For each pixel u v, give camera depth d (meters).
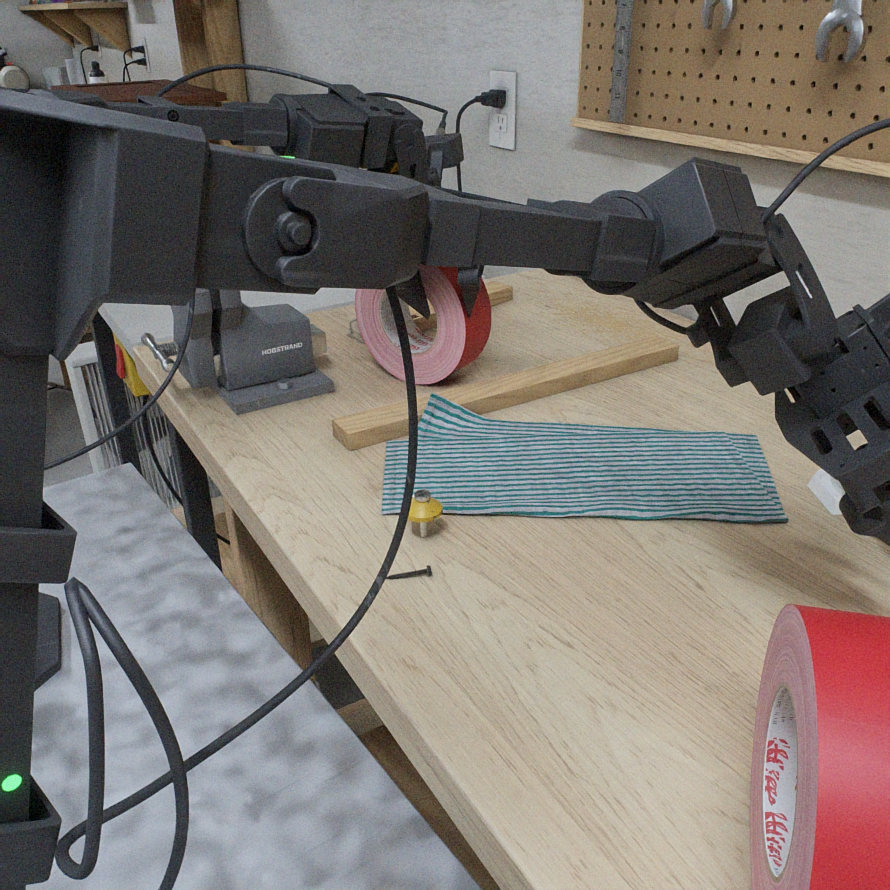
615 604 0.587
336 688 1.774
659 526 0.673
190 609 0.718
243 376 0.893
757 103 0.912
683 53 0.981
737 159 0.985
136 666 0.222
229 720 0.605
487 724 0.492
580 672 0.528
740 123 0.937
